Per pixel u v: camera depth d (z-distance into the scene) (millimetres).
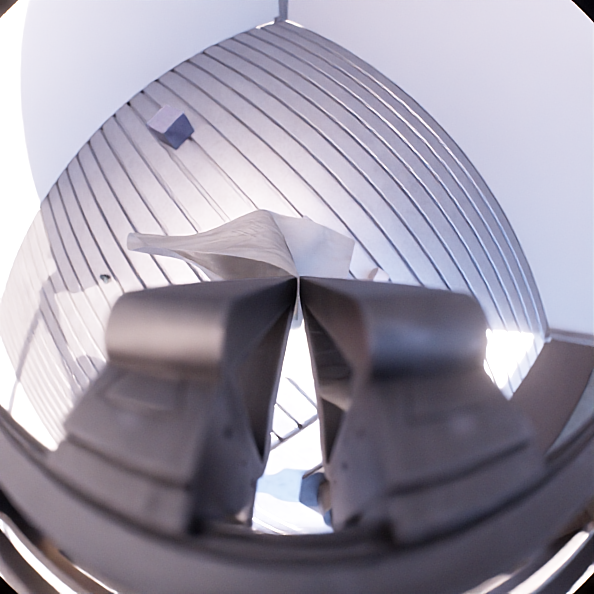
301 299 93
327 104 352
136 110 335
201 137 346
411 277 370
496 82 169
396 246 368
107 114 317
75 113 239
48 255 338
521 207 317
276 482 366
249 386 56
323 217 361
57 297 348
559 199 211
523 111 168
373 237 365
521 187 286
